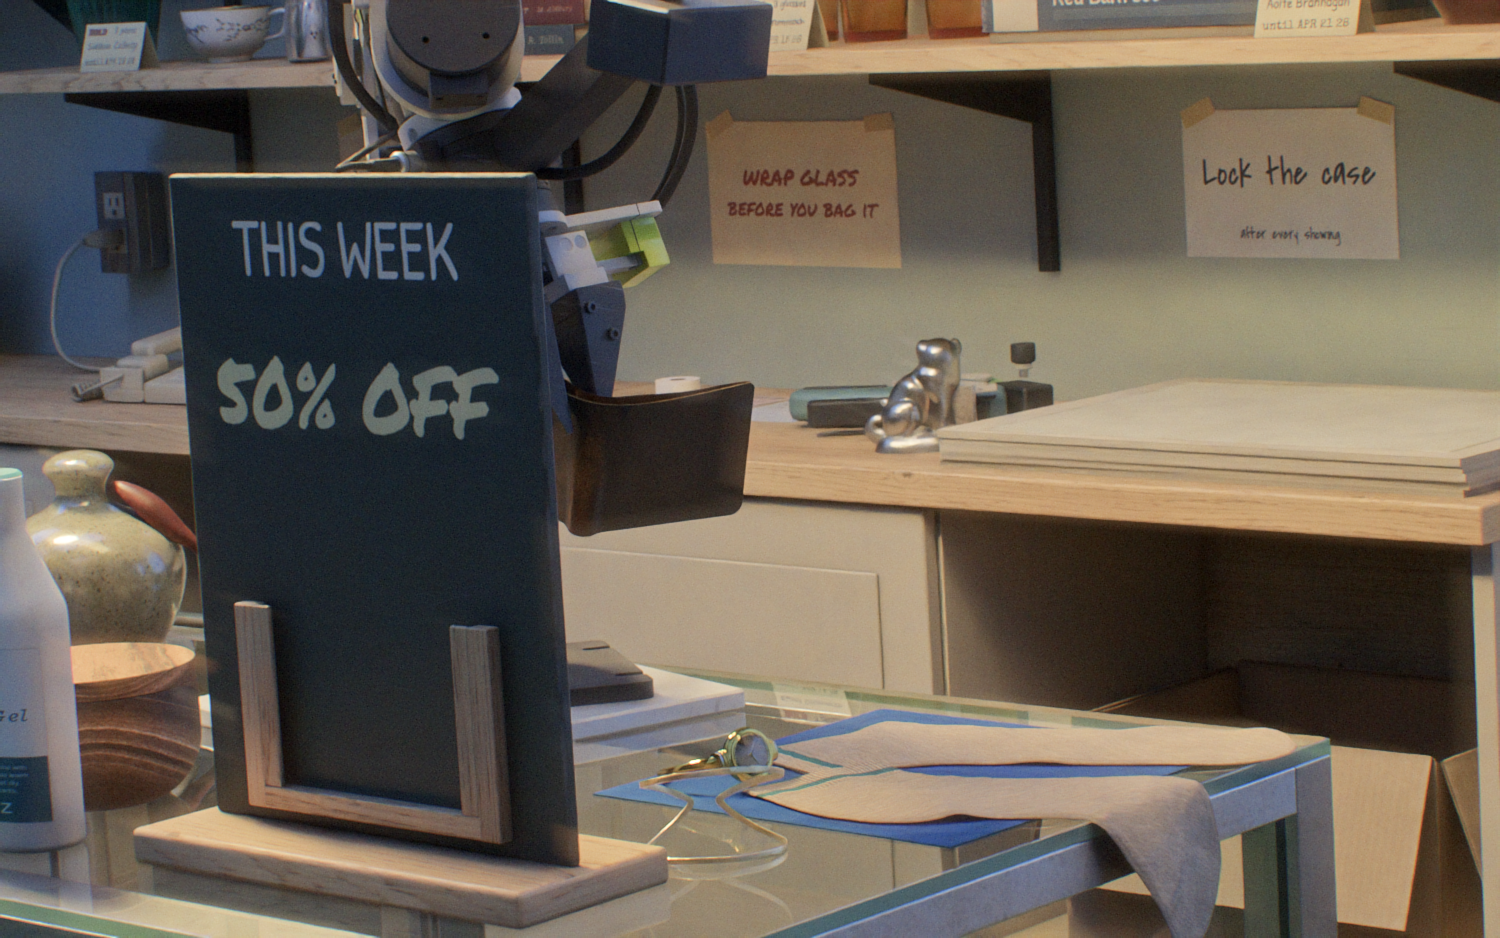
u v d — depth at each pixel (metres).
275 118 4.303
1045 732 1.882
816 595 3.333
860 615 3.303
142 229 4.418
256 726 1.718
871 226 3.762
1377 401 3.267
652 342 3.975
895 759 1.838
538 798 1.618
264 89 4.309
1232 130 3.473
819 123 3.788
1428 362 3.374
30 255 4.619
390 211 1.629
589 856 1.630
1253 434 3.113
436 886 1.606
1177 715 3.399
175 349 4.096
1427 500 2.924
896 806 1.737
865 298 3.781
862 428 3.522
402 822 1.664
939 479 3.218
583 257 1.741
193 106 4.275
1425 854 3.054
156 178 4.433
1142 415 3.266
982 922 1.655
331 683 1.694
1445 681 3.332
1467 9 3.084
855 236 3.777
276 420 1.693
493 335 1.599
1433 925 3.058
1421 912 3.064
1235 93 3.468
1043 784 1.771
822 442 3.444
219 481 1.724
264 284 1.687
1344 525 2.963
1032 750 1.838
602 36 1.640
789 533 3.349
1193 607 3.541
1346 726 3.402
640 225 1.780
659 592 3.454
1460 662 3.384
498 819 1.625
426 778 1.662
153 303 4.483
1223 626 3.545
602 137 3.982
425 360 1.627
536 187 1.580
